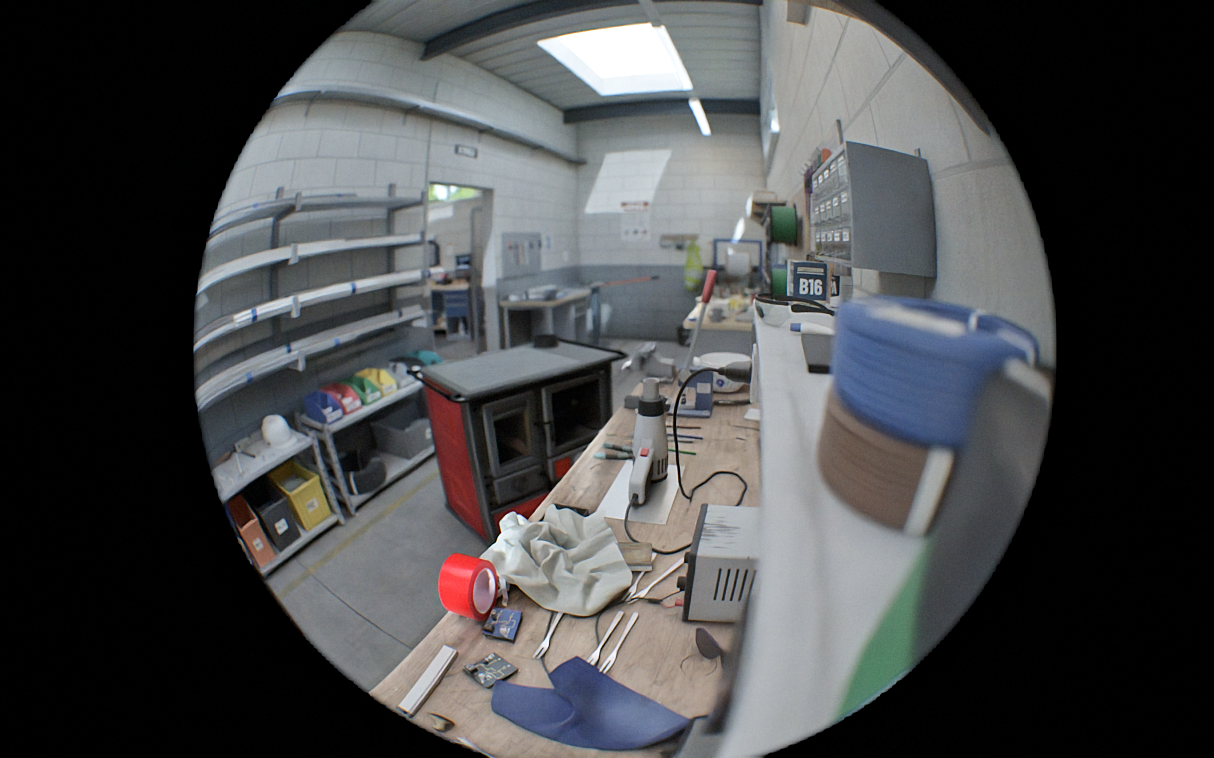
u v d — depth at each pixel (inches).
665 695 15.96
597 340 252.41
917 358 6.47
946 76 7.40
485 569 22.57
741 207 232.84
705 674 17.41
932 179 17.70
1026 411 2.40
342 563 62.35
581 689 15.96
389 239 98.67
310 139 70.07
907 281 24.86
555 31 115.59
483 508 75.81
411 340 128.82
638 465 37.00
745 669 5.01
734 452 45.36
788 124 87.72
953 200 15.23
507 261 184.41
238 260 51.12
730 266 219.60
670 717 13.97
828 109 42.88
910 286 24.28
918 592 2.90
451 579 20.54
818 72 42.62
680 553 29.44
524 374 80.03
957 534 2.42
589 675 17.37
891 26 7.60
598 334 251.98
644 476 35.98
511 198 182.99
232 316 53.25
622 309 264.95
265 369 59.57
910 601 3.04
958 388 5.74
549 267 227.48
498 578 26.10
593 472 42.11
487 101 150.64
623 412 57.66
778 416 14.15
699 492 37.93
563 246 242.96
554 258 232.68
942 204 16.93
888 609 4.00
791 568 6.80
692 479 40.31
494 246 173.97
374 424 108.18
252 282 62.30
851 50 25.04
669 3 94.61
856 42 22.44
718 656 17.80
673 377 70.33
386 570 65.08
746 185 229.00
